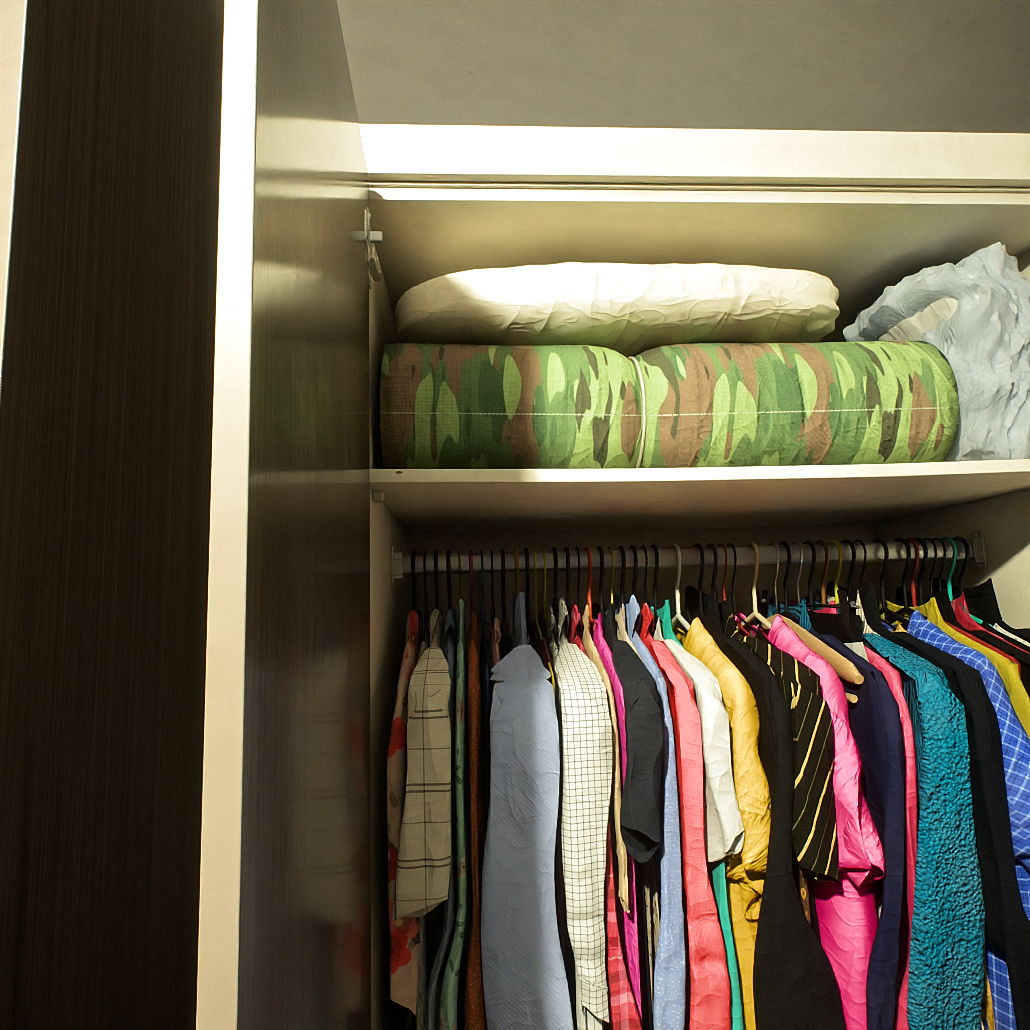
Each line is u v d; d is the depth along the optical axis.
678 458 0.859
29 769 0.298
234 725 0.271
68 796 0.319
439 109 1.341
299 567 0.379
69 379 0.331
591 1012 0.747
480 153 0.797
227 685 0.273
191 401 0.436
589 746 0.754
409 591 1.277
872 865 0.778
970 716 0.791
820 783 0.762
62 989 0.311
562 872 0.794
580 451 0.840
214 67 0.483
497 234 0.887
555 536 1.307
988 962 0.817
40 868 0.301
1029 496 0.976
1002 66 1.276
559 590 1.294
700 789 0.757
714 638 0.967
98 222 0.357
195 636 0.429
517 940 0.729
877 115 1.396
